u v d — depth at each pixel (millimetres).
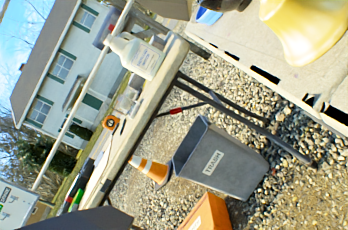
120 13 3330
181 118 3448
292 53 281
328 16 250
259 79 368
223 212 1635
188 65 4467
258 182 1532
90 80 1705
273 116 1725
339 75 236
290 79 287
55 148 1816
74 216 87
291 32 266
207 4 514
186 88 1216
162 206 2660
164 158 3278
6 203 1893
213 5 512
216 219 1544
